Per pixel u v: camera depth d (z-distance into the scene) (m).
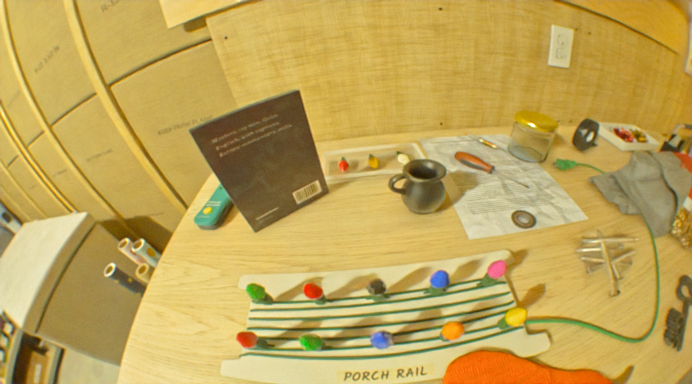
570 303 0.185
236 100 0.472
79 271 0.471
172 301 0.259
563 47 0.343
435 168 0.300
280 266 0.293
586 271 0.203
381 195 0.373
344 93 0.474
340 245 0.308
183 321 0.235
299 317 0.223
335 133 0.547
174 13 0.295
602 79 0.382
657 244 0.187
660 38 0.201
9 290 0.274
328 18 0.354
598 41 0.307
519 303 0.205
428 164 0.307
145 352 0.196
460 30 0.362
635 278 0.170
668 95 0.337
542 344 0.155
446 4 0.323
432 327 0.196
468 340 0.178
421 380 0.159
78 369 0.657
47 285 0.337
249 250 0.319
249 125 0.254
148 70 0.404
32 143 0.466
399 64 0.426
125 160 0.586
